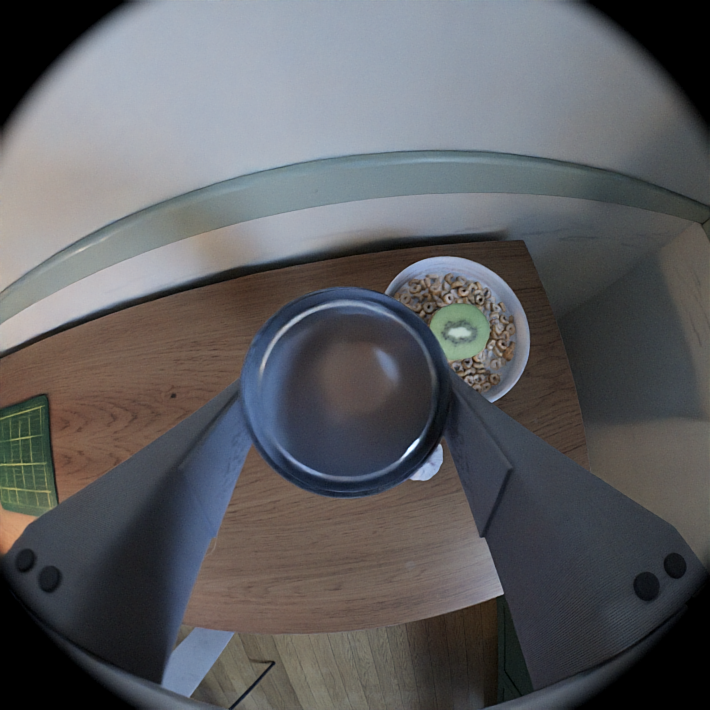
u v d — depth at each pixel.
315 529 0.288
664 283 0.490
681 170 0.212
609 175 0.250
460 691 0.750
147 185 0.210
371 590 0.267
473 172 0.258
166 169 0.202
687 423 0.441
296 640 0.874
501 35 0.119
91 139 0.135
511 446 0.051
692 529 0.350
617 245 0.460
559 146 0.231
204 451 0.055
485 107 0.193
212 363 0.338
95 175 0.170
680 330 0.459
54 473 0.291
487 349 0.291
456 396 0.077
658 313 0.530
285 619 0.255
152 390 0.329
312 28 0.117
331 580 0.271
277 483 0.302
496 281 0.300
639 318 0.606
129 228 0.233
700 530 0.320
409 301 0.303
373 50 0.140
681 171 0.214
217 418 0.065
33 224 0.173
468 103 0.190
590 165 0.253
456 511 0.291
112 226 0.228
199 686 0.733
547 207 0.344
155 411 0.322
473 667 0.799
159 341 0.346
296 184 0.248
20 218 0.155
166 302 0.361
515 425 0.058
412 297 0.308
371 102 0.188
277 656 0.841
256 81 0.150
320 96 0.176
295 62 0.142
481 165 0.248
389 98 0.185
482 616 0.890
